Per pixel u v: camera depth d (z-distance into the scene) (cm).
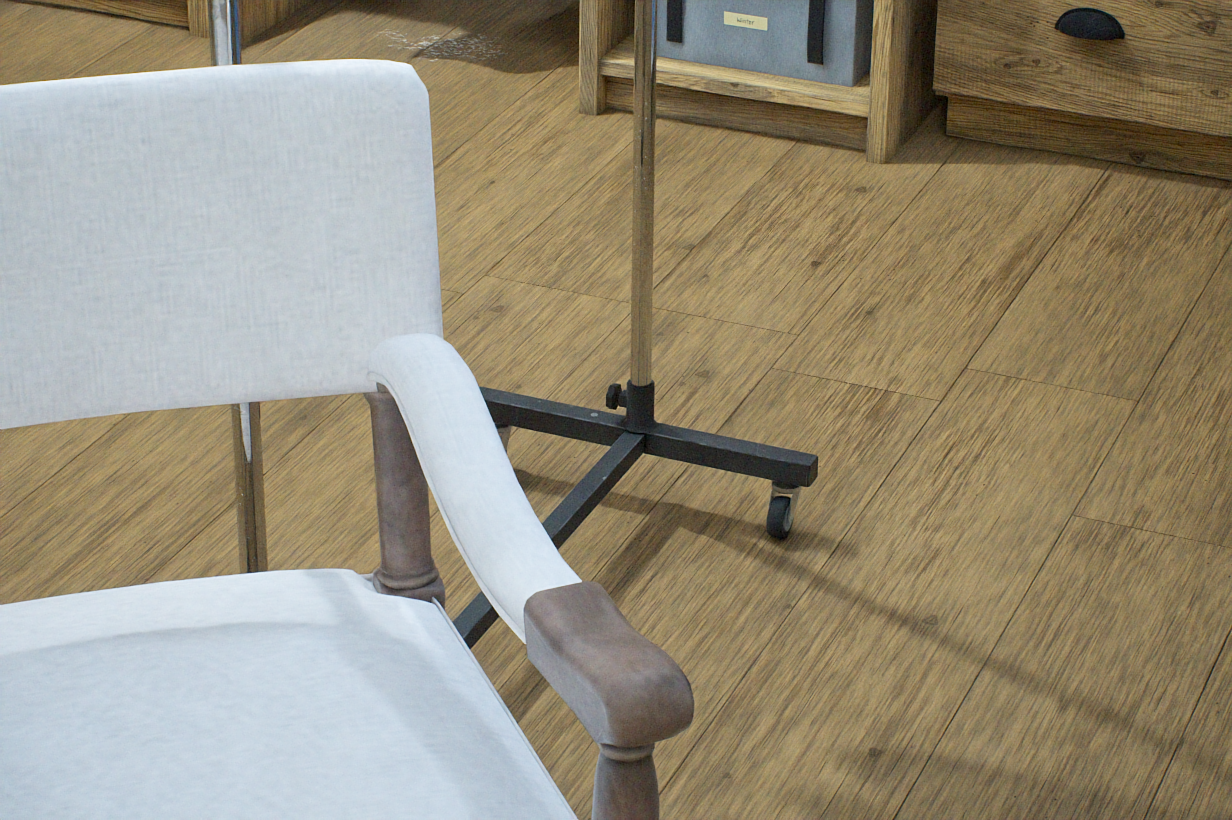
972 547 345.8
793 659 323.9
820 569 341.1
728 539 346.8
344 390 233.0
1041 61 439.3
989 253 418.8
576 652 196.9
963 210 432.0
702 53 457.6
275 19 497.2
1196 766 306.5
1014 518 351.9
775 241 421.6
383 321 230.2
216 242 226.0
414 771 211.6
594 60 458.6
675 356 389.0
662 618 331.1
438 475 218.6
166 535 346.2
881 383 382.7
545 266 413.3
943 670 322.2
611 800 197.9
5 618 229.7
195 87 223.4
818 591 336.6
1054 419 374.4
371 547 344.3
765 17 450.8
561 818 211.1
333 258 228.0
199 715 216.6
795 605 334.2
